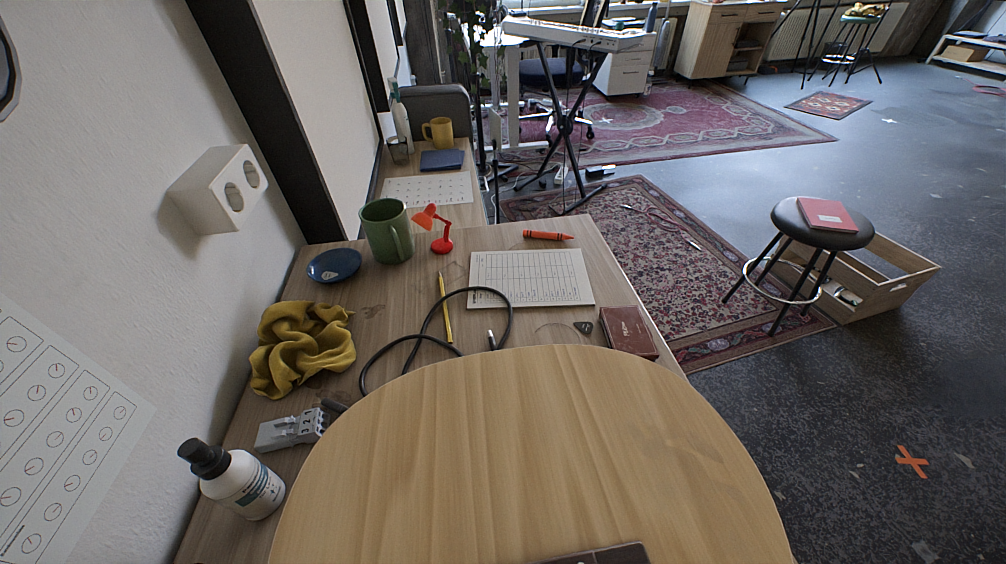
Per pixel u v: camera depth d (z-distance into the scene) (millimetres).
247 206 507
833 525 1140
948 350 1592
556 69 2925
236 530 383
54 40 332
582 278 642
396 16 2567
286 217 717
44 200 306
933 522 1141
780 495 1202
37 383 284
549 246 717
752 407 1423
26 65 307
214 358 474
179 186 437
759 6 3750
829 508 1173
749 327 1701
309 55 757
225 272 517
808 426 1365
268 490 378
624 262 2057
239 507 358
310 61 757
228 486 338
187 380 427
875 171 2742
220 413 473
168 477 387
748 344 1632
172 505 387
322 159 750
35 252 295
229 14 526
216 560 365
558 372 381
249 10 527
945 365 1539
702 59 4006
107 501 324
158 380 389
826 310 1754
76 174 334
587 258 688
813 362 1563
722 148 3088
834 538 1116
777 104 3820
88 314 328
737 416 1398
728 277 1948
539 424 341
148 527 359
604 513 288
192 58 509
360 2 1396
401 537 280
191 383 432
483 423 343
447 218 1089
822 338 1652
